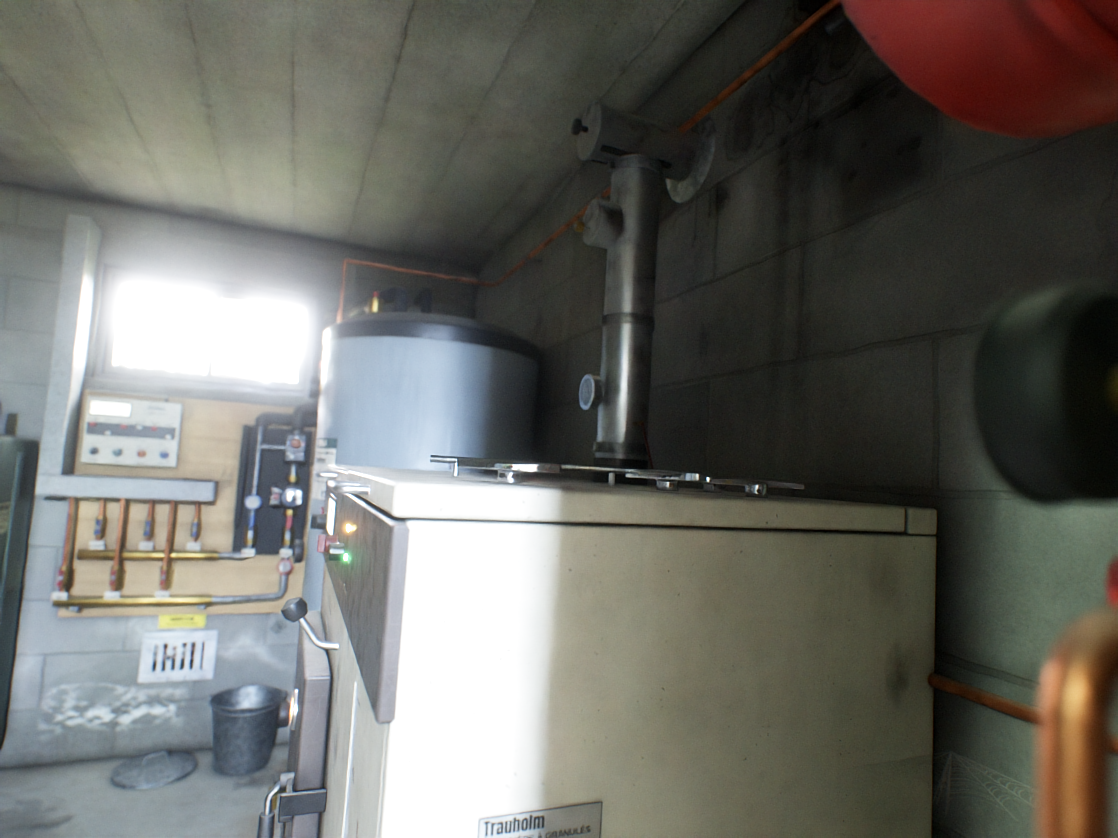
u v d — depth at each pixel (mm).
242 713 2448
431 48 1520
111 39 1568
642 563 640
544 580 601
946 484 820
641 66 1543
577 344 1954
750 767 675
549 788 593
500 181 2213
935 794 798
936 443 837
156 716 2589
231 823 2136
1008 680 731
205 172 2284
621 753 621
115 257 2608
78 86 1782
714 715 662
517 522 606
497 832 573
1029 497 234
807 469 1042
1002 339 224
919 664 770
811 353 1056
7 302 2474
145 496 2467
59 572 2351
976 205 814
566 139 1905
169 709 2607
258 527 2717
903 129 926
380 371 1768
